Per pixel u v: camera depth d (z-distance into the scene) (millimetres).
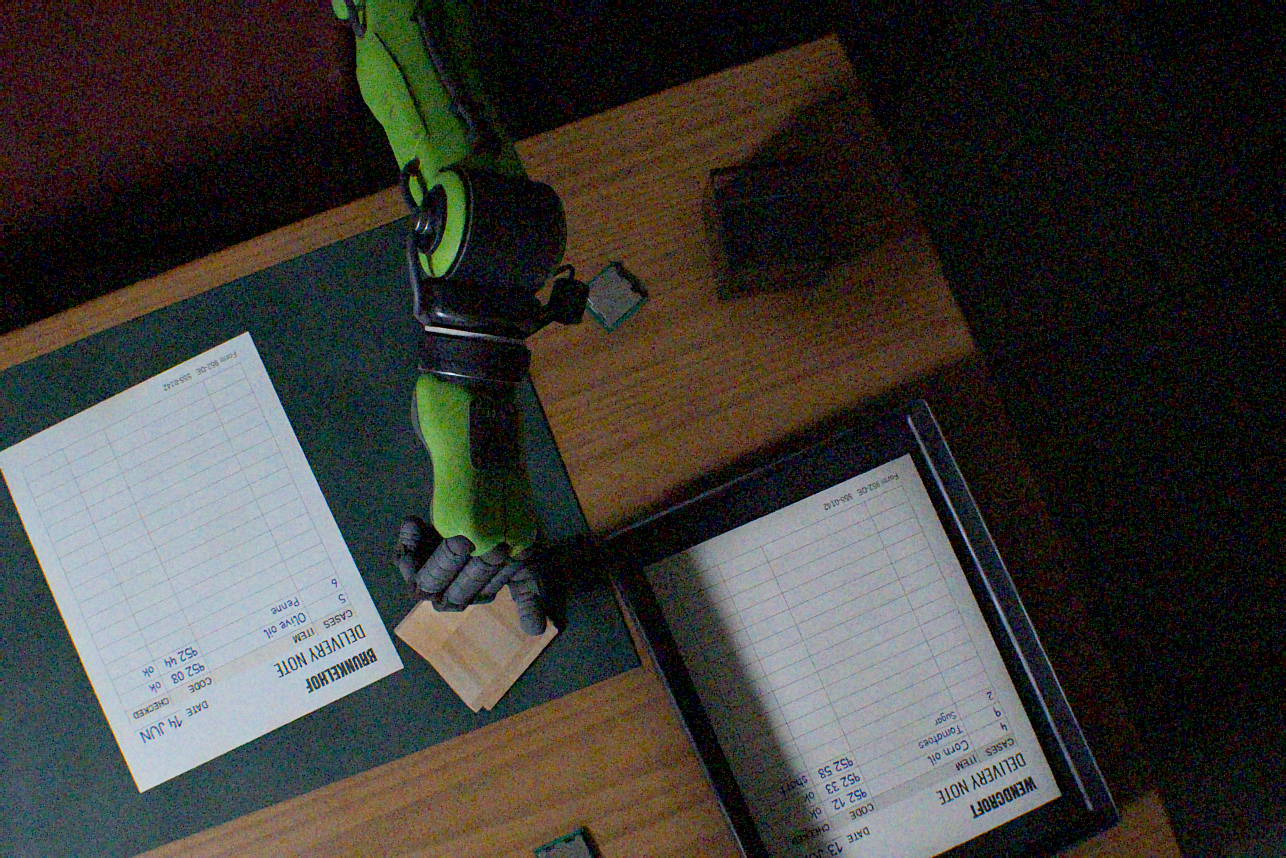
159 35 1444
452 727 1079
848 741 1081
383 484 1106
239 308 1124
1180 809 1338
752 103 1168
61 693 1071
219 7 1451
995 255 1939
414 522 869
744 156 1160
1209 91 1991
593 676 1089
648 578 1095
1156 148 1973
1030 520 1122
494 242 824
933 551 1106
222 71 1440
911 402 1077
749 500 1112
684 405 1126
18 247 1403
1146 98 1985
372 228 1140
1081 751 1057
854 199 1158
